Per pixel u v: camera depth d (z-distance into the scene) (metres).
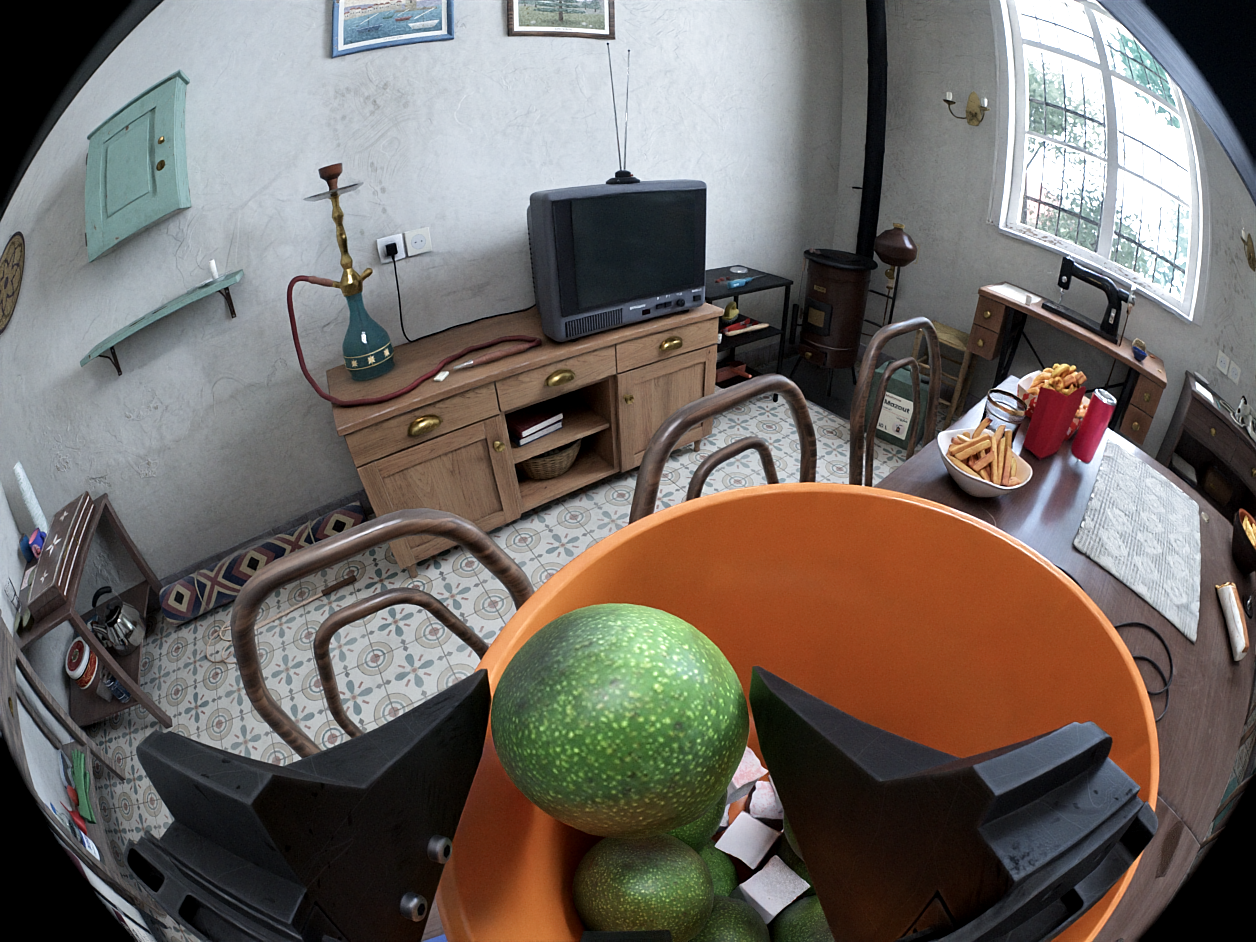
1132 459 0.672
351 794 0.053
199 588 1.243
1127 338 1.390
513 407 1.408
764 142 1.996
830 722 0.082
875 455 2.020
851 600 0.240
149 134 0.574
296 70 0.871
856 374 2.665
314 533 1.481
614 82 1.481
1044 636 0.165
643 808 0.086
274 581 0.381
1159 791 0.195
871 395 2.059
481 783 0.127
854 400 0.861
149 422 1.074
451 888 0.088
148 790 0.688
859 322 2.250
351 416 1.150
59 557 0.638
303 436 1.483
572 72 1.380
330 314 1.361
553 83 1.371
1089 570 0.482
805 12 1.673
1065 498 0.606
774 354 2.775
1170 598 0.402
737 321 2.270
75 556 0.725
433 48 1.084
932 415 1.053
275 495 1.499
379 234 1.333
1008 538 0.180
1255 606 0.278
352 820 0.052
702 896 0.150
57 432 0.779
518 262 1.674
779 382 0.669
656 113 1.643
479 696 0.104
